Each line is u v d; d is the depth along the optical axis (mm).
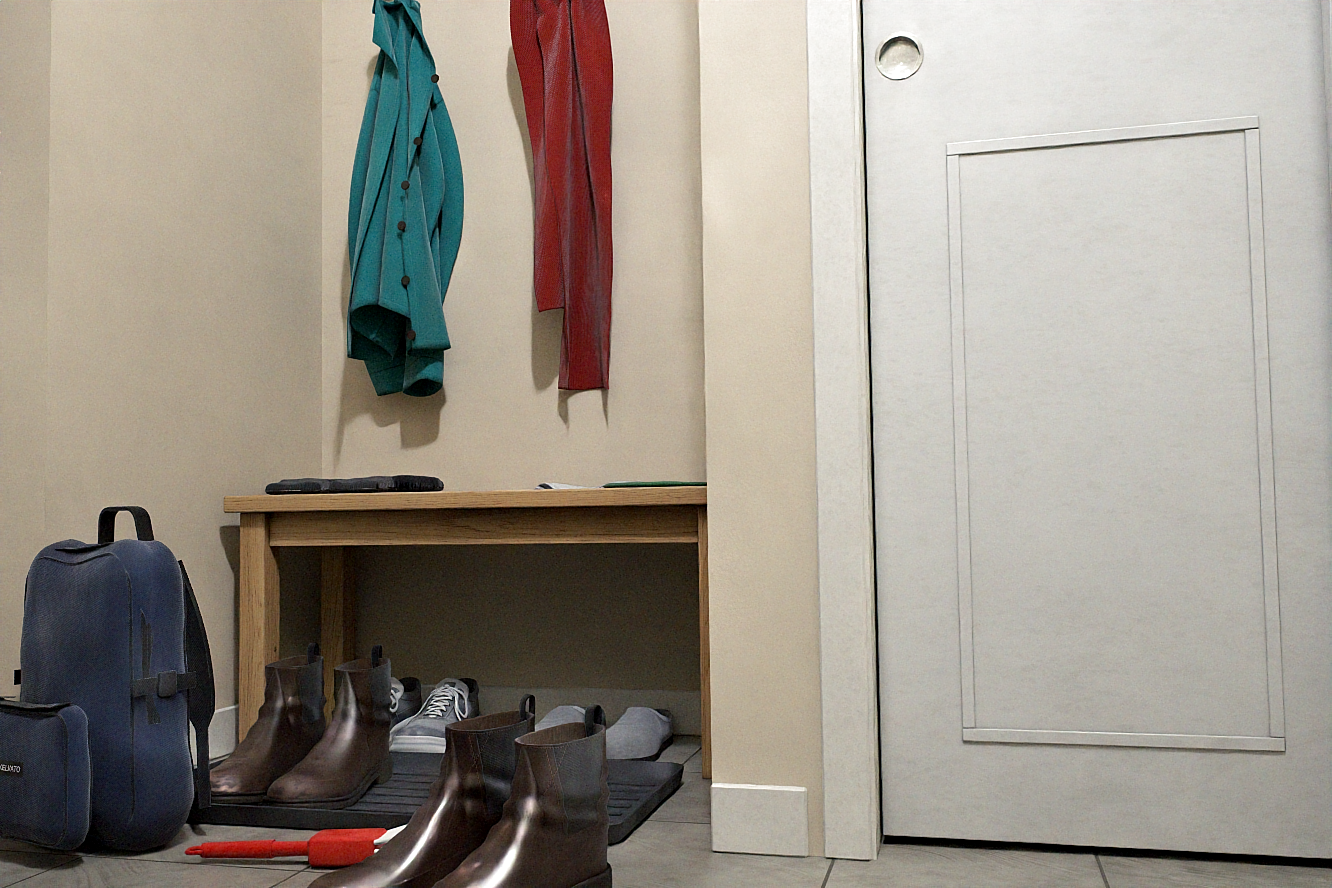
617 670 2275
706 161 1512
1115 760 1414
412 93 2311
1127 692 1414
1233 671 1386
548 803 1212
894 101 1519
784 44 1493
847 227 1451
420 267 2256
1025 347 1463
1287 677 1371
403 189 2247
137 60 1940
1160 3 1442
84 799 1422
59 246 1761
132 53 1928
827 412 1446
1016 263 1471
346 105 2484
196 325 2069
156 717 1488
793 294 1475
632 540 1922
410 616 2390
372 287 2255
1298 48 1401
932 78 1508
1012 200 1476
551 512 1960
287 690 1854
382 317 2316
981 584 1463
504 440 2357
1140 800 1405
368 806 1698
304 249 2416
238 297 2191
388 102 2306
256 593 2075
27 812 1429
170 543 1986
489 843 1194
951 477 1478
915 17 1517
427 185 2329
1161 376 1422
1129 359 1432
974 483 1471
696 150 2285
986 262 1480
